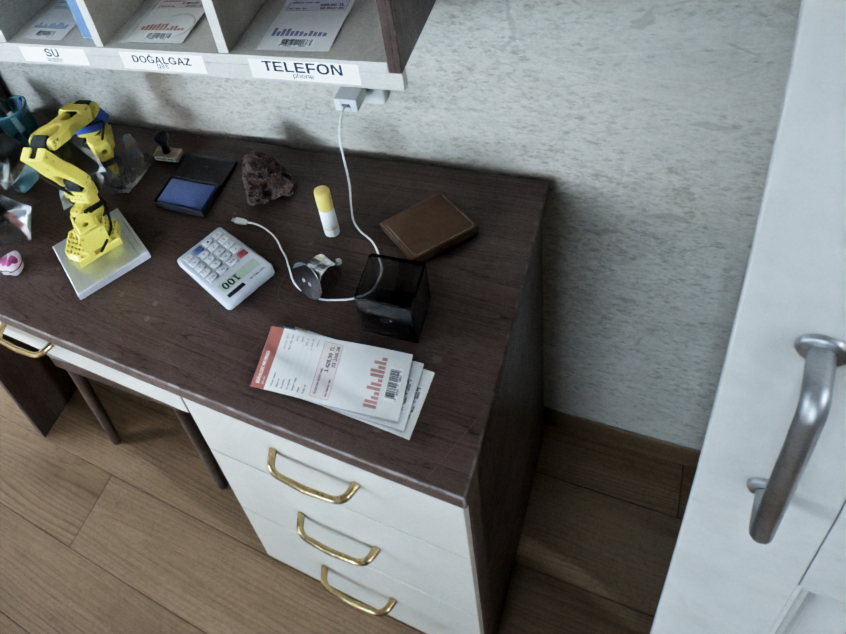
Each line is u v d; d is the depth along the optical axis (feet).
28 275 4.383
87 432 6.188
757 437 1.689
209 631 4.645
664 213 3.353
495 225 3.455
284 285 3.641
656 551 4.078
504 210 3.502
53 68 5.440
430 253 3.424
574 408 4.640
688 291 3.554
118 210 4.470
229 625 4.632
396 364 3.069
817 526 1.736
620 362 4.140
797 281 1.374
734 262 3.301
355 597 4.287
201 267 3.861
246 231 4.025
